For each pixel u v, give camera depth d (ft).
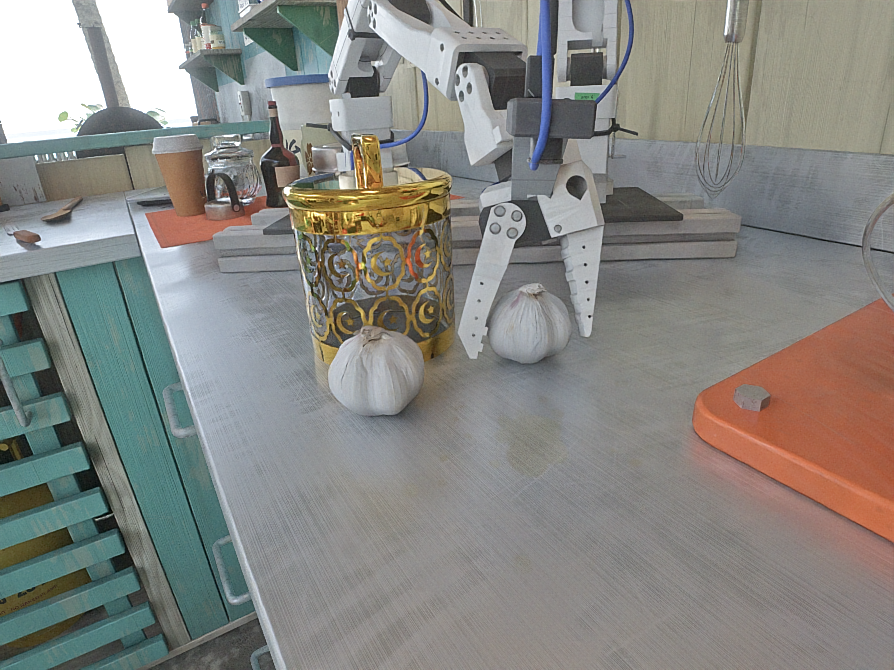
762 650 0.492
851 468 0.644
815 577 0.562
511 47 1.044
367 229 0.948
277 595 0.582
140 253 2.522
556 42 2.429
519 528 0.659
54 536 3.313
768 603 0.538
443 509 0.697
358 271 0.980
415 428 0.874
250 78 8.553
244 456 0.824
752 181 1.948
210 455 0.832
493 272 0.993
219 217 2.615
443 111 3.730
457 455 0.802
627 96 2.408
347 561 0.623
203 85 12.493
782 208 1.880
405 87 4.073
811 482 0.660
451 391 0.979
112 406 2.786
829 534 0.616
